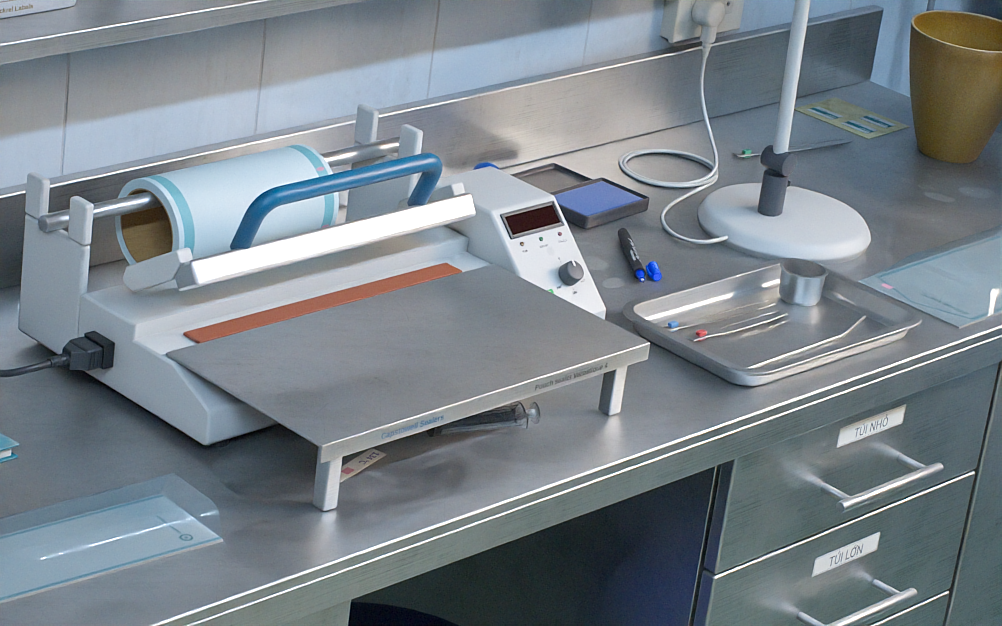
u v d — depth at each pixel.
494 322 2.660
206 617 2.267
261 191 2.710
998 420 3.128
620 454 2.604
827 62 3.618
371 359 2.551
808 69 3.594
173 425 2.520
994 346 3.000
